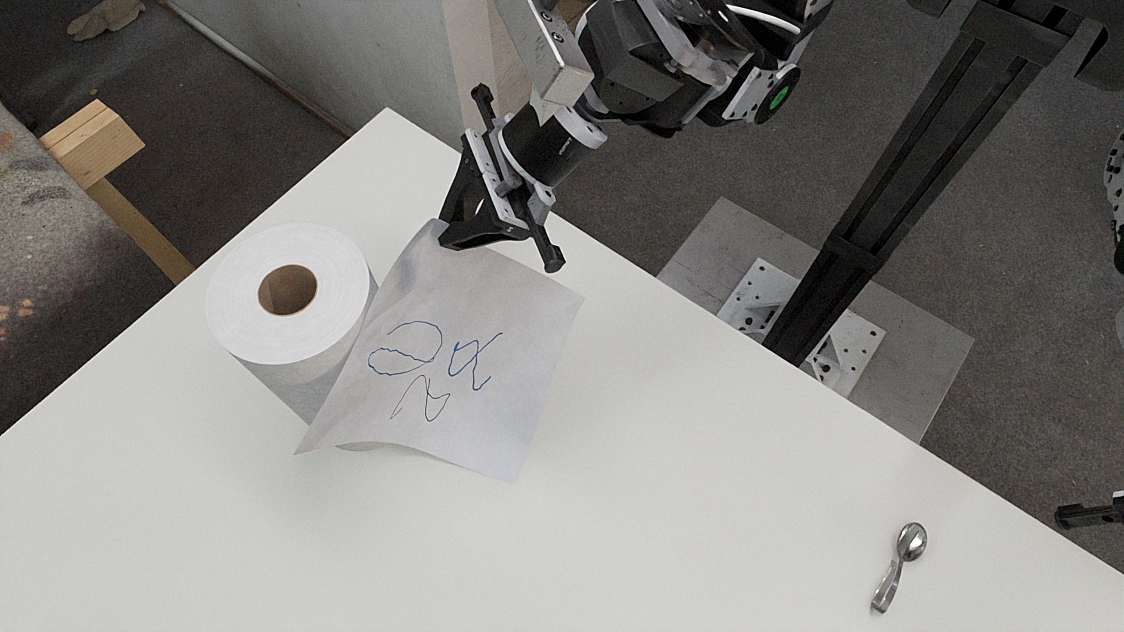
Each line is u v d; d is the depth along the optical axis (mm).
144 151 1803
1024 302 1585
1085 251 1645
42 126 1843
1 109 885
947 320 1566
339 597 637
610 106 448
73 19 2026
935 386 993
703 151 1791
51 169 828
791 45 570
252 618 629
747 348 747
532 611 630
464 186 516
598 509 671
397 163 864
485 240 522
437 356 652
